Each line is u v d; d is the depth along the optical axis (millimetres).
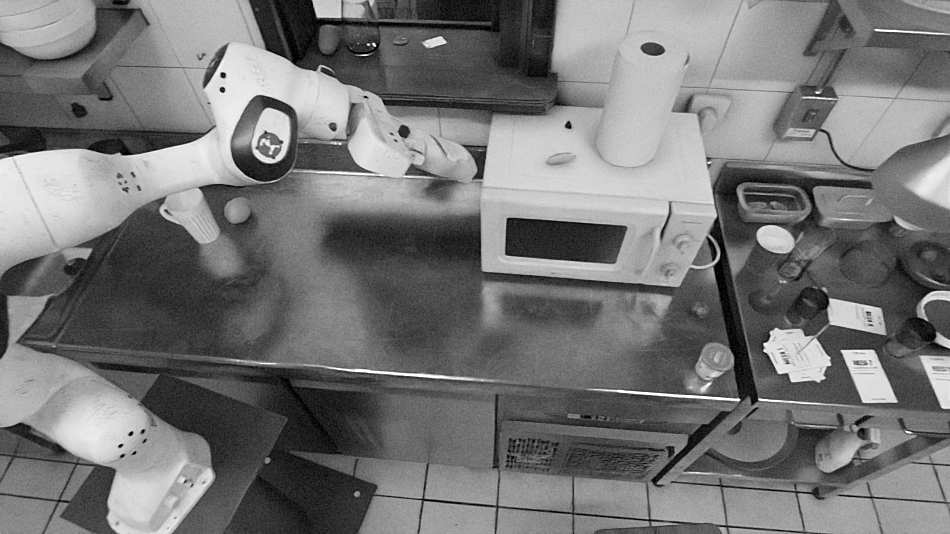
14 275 1547
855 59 1088
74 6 975
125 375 1337
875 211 1280
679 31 1079
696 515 1749
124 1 1113
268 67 692
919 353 1138
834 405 1078
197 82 1292
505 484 1818
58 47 994
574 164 1102
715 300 1225
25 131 1329
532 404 1239
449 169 917
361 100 857
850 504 1756
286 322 1212
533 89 1149
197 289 1268
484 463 1680
